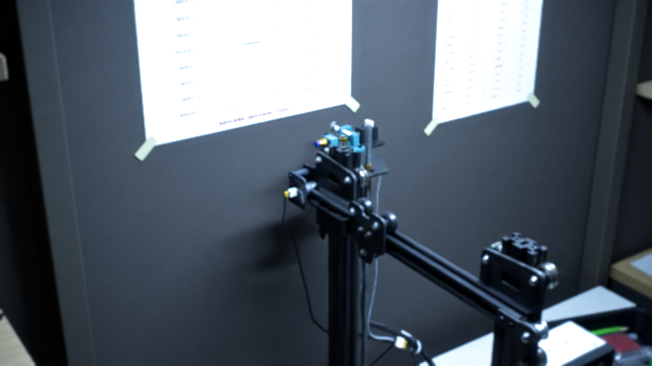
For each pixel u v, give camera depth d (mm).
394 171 1284
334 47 1145
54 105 910
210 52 1044
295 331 1279
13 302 1009
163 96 1029
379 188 1278
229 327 1205
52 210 949
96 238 1043
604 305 1546
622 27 1430
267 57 1092
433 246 1387
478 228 1435
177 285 1132
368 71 1193
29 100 894
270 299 1231
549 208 1526
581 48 1431
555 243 1570
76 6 935
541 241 1545
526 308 811
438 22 1233
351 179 1011
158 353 1152
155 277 1109
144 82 1009
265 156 1143
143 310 1115
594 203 1567
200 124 1070
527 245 812
